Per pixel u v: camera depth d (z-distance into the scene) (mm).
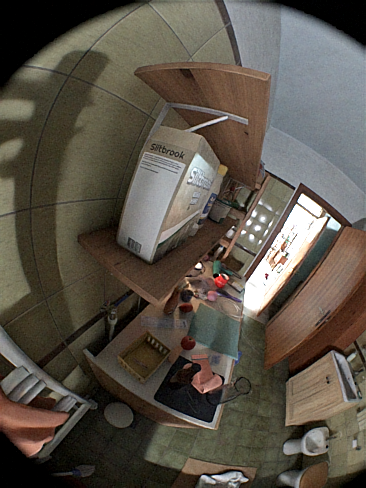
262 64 285
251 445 649
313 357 1403
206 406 417
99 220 278
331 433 439
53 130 81
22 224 109
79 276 289
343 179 1296
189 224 372
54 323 238
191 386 480
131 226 252
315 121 796
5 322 90
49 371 217
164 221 234
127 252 272
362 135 493
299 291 2024
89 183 203
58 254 206
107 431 455
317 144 1142
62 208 175
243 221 1437
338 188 1371
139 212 238
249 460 478
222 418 915
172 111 246
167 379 470
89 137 143
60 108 64
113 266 224
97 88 84
